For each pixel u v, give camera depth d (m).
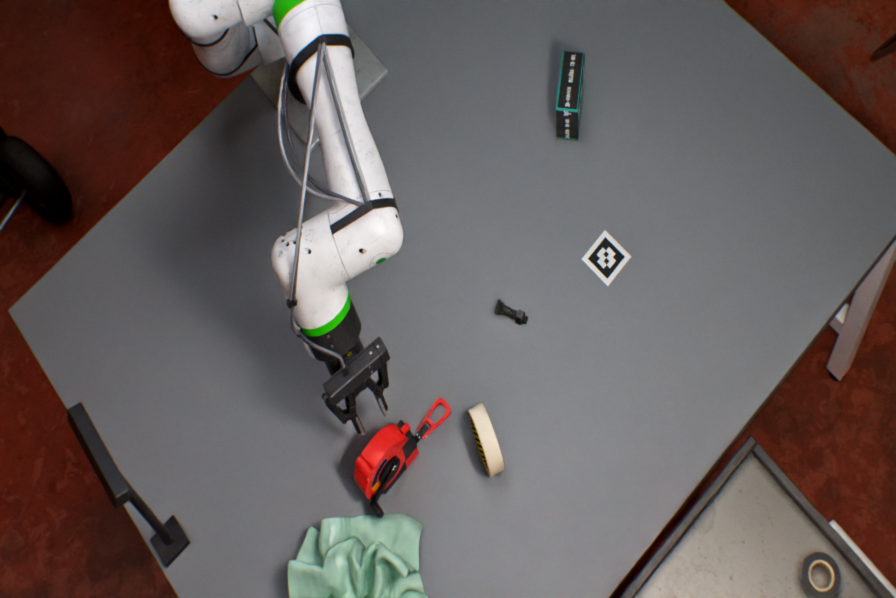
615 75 2.444
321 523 2.075
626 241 2.282
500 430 2.154
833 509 2.746
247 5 1.908
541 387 2.179
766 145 2.330
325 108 1.861
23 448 3.075
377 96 2.498
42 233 3.347
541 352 2.208
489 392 2.188
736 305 2.197
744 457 1.830
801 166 2.301
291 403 2.229
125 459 2.225
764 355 2.150
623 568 2.023
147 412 2.260
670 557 1.791
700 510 1.803
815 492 2.768
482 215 2.346
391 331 2.265
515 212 2.339
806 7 3.337
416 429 2.176
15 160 3.141
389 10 2.590
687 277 2.234
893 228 2.222
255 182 2.447
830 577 1.740
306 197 2.416
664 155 2.350
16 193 3.220
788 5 3.348
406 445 2.087
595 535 2.052
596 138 2.387
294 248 1.825
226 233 2.404
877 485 2.756
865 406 2.838
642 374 2.164
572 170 2.363
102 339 2.338
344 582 2.038
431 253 2.325
